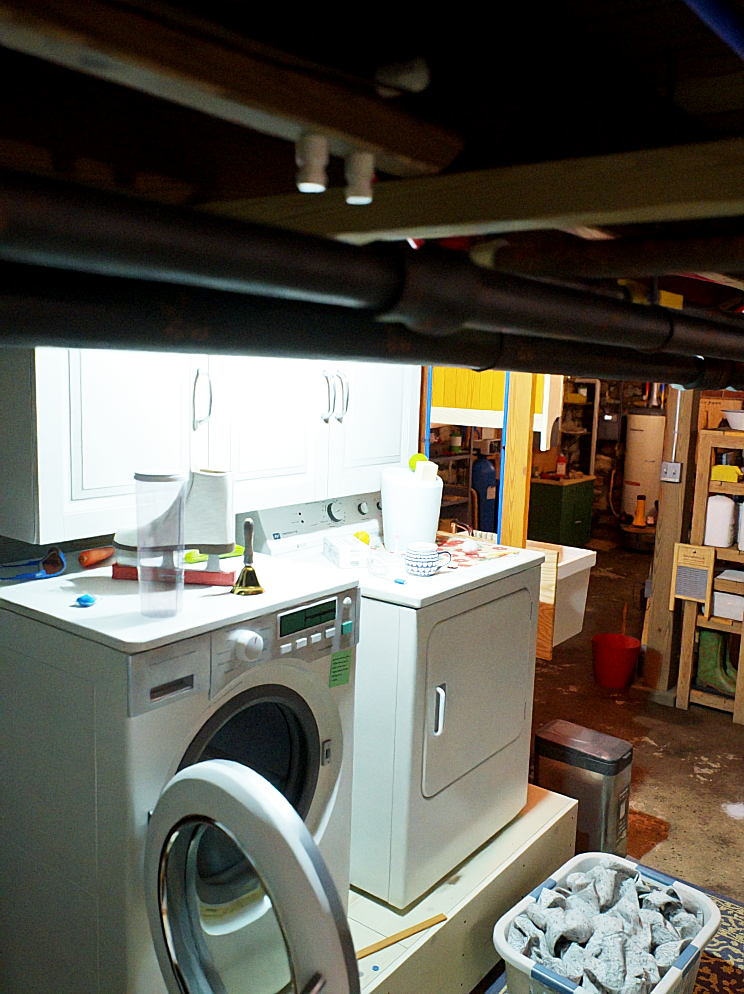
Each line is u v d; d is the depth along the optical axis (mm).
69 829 1723
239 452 2291
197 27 635
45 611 1712
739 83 1313
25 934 1870
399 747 2315
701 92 1360
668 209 768
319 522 2751
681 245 875
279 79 706
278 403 2389
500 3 960
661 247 887
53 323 818
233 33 624
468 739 2542
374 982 2117
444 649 2370
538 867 2825
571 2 1046
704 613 4656
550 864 2905
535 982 2297
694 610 4713
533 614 2807
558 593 3336
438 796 2444
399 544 2707
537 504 8484
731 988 2621
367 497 2981
